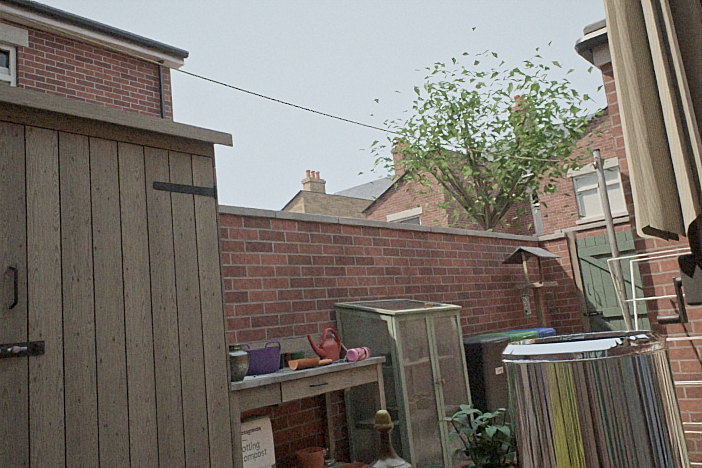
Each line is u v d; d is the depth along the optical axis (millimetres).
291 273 3797
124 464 2100
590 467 760
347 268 4220
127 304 2220
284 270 3757
